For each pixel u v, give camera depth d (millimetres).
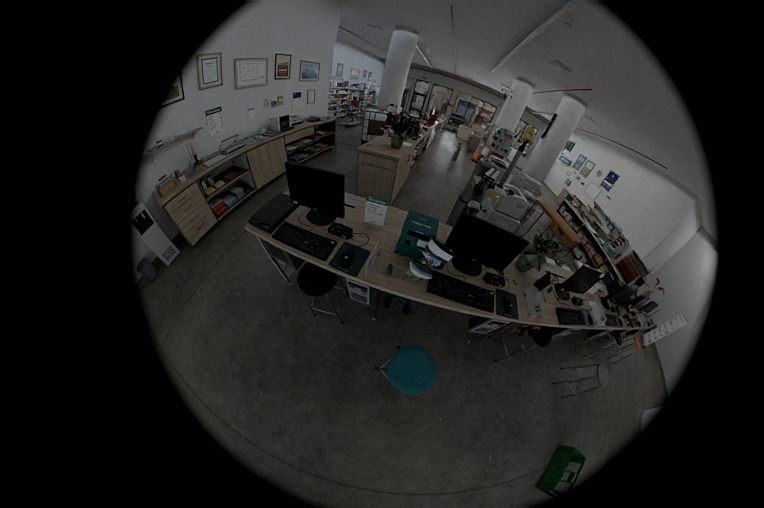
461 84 9296
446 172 4720
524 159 8949
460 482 500
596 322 1011
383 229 1143
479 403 1130
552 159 4598
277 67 1518
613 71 1018
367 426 812
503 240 874
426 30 2901
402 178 2965
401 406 1012
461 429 922
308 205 935
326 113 3680
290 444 460
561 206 4661
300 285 941
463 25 2180
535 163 5000
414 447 750
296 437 530
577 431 764
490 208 2260
